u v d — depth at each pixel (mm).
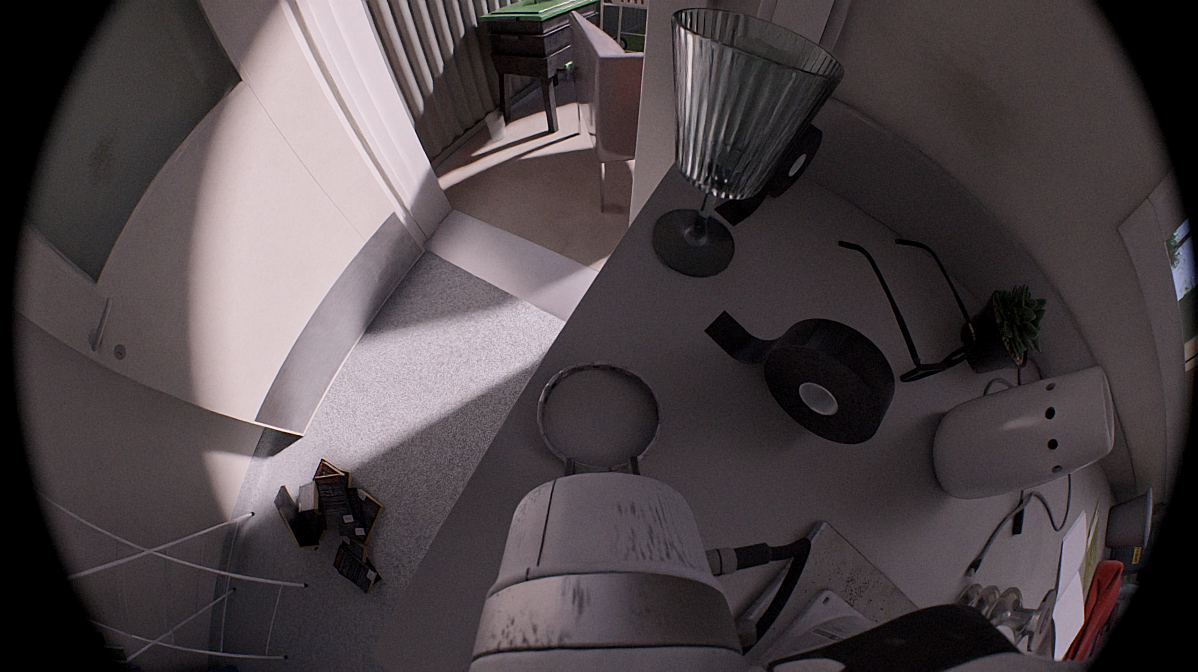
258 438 885
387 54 911
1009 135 113
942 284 257
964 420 156
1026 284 177
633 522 96
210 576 511
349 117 731
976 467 130
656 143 381
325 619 692
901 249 273
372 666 636
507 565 87
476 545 175
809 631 129
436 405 1092
